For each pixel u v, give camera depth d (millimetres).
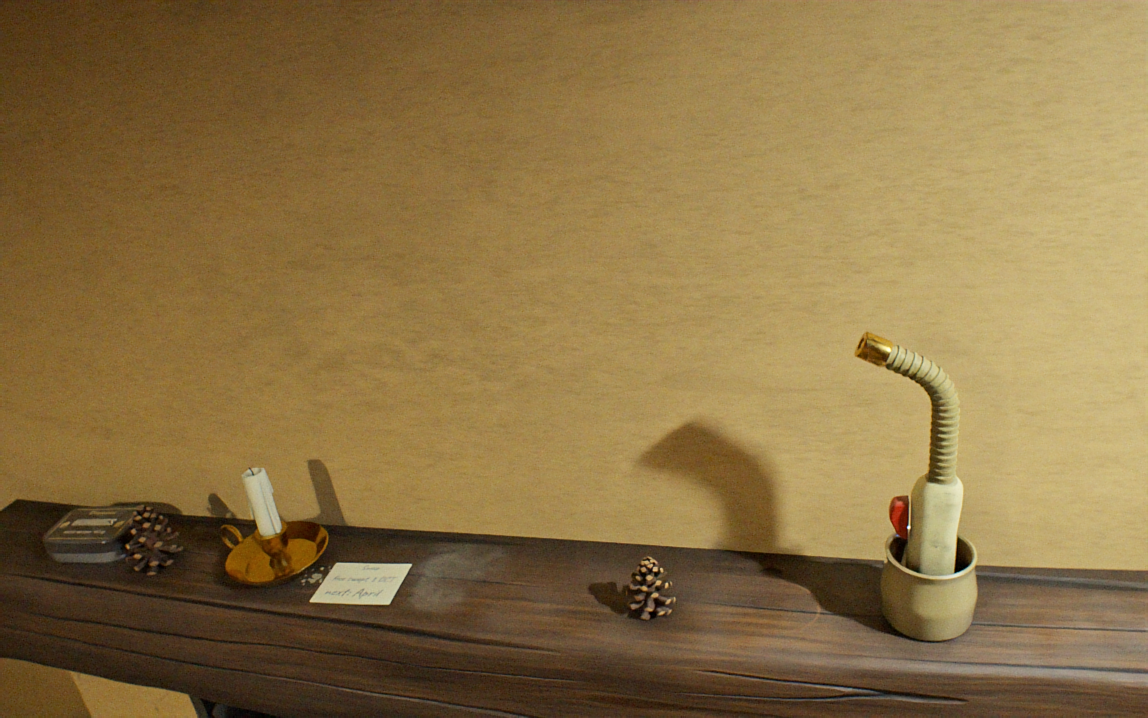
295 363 863
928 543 664
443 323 798
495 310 777
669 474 801
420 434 858
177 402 927
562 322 764
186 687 907
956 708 659
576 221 721
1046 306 650
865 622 707
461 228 752
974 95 604
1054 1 565
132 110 791
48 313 926
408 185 749
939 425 630
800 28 616
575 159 699
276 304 839
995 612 697
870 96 622
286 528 924
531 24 664
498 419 826
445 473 871
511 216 735
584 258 733
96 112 803
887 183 644
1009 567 746
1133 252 617
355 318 821
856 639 691
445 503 887
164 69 765
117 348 919
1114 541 712
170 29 747
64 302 913
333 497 924
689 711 736
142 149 806
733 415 758
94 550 911
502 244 748
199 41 744
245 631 845
